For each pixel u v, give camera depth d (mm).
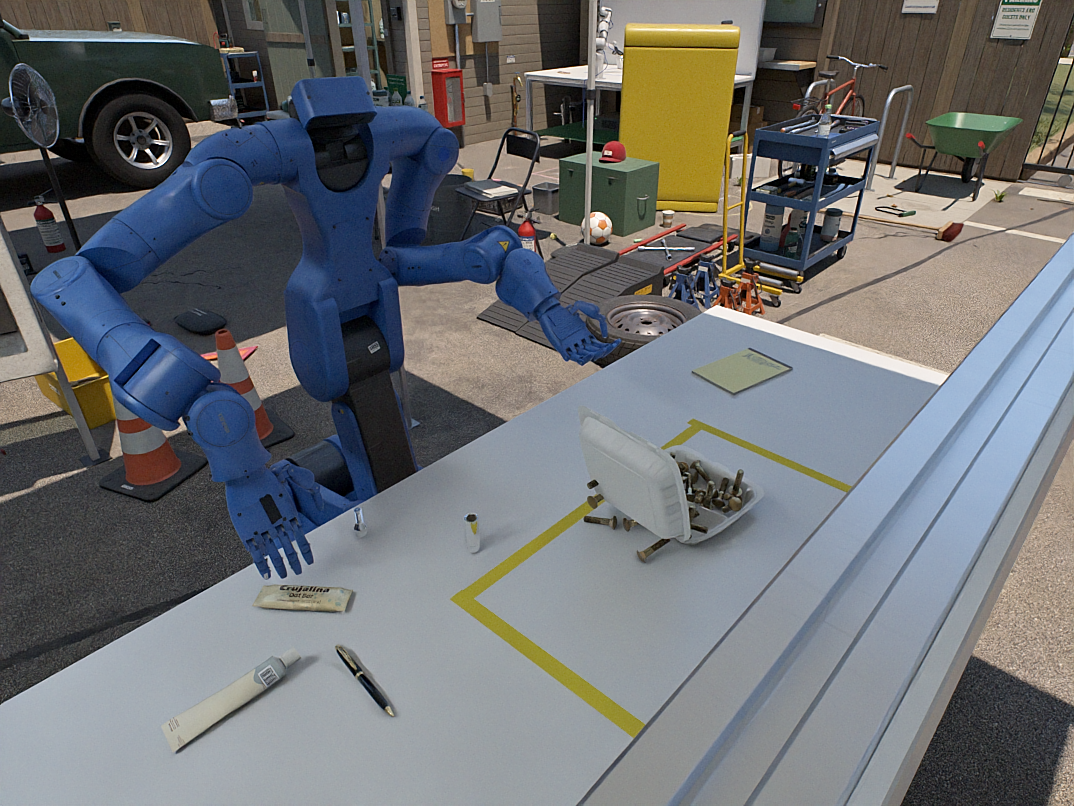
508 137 4419
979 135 5548
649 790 139
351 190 1293
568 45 8550
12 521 2326
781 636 172
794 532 1135
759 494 1167
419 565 1069
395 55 7148
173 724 829
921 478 231
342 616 982
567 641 945
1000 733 1669
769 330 1803
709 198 5455
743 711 155
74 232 4062
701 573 1055
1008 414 262
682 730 150
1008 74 6100
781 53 7184
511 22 7767
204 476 2542
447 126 7371
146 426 2410
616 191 4861
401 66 7152
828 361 1654
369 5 9858
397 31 6993
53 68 5330
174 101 6181
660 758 145
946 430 253
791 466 1291
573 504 1195
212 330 3563
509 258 1276
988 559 196
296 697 870
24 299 2146
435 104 7335
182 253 4667
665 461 939
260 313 3811
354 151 1278
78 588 2068
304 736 825
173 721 832
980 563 194
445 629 962
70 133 5569
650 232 5080
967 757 1617
